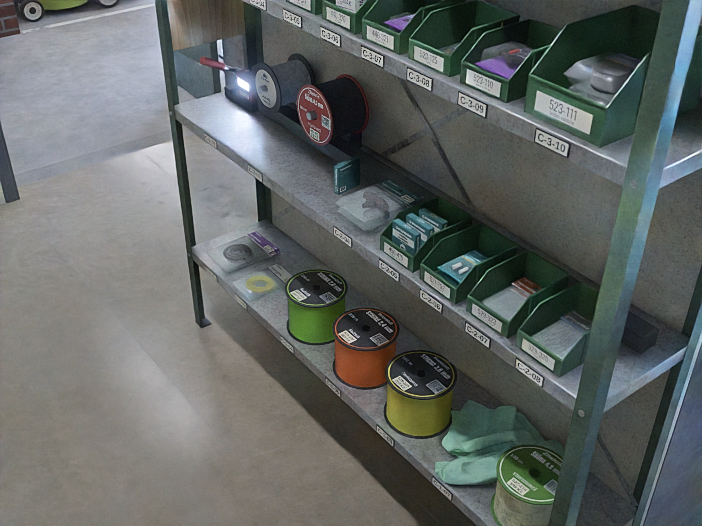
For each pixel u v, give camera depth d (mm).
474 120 1821
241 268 2550
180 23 2270
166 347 2706
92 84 4425
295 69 2184
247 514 2171
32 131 3969
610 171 1192
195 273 2708
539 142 1280
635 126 1239
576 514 1571
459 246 1722
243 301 2426
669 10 1027
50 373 2602
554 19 1553
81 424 2427
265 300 2421
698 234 1465
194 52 4127
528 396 2006
